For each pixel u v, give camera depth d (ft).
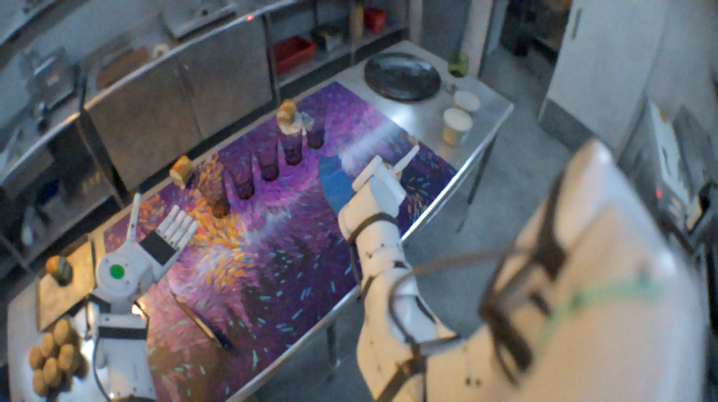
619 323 0.187
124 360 1.070
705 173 1.798
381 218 1.596
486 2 8.394
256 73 7.855
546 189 6.584
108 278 1.248
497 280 0.674
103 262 1.290
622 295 0.208
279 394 3.609
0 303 4.557
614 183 0.387
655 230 0.316
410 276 0.681
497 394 0.642
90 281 2.421
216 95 7.311
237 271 2.552
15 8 3.868
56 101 5.062
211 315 2.283
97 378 0.887
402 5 11.512
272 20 10.001
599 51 5.514
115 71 5.609
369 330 1.269
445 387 0.820
